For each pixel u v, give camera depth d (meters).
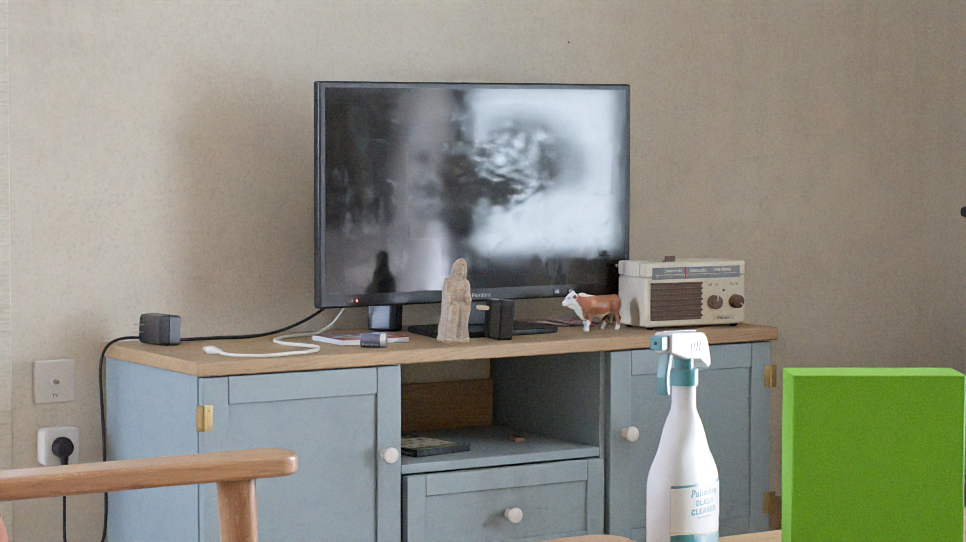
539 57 4.946
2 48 4.296
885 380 2.554
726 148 5.228
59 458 4.374
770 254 5.313
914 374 2.562
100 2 4.407
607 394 4.570
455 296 4.423
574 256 4.749
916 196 5.543
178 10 4.494
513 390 4.831
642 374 4.600
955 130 5.598
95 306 4.436
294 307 4.665
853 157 5.430
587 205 4.760
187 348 4.315
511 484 4.448
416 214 4.543
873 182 5.468
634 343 4.575
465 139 4.594
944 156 5.584
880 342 5.507
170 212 4.508
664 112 5.130
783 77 5.305
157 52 4.475
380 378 4.280
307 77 4.652
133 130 4.457
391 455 4.267
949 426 2.557
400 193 4.521
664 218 5.146
